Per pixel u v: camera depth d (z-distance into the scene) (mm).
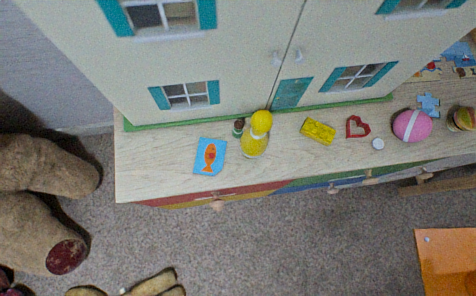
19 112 1033
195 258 1190
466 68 585
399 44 359
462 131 544
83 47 275
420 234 1256
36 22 236
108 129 1286
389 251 1240
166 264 1177
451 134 541
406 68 432
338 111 543
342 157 516
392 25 316
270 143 516
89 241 1188
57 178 1015
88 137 1319
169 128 515
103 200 1239
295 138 522
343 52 358
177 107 448
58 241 1025
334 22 295
